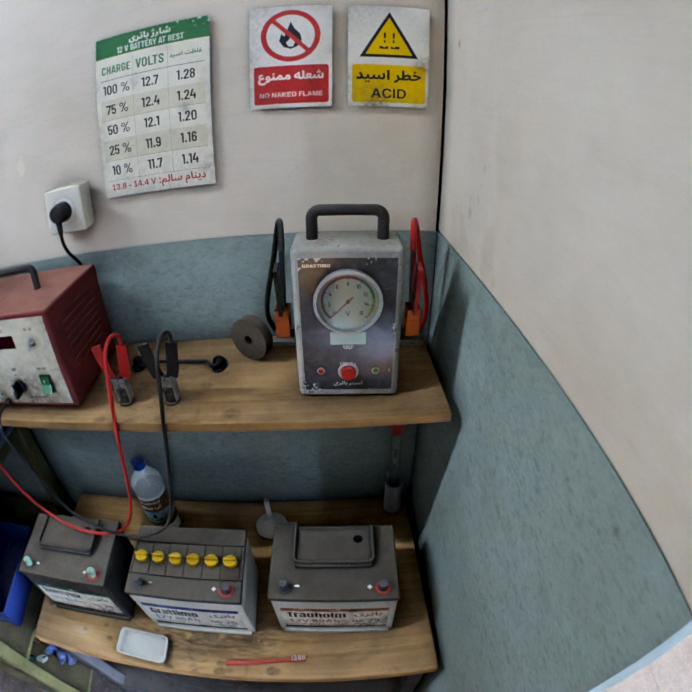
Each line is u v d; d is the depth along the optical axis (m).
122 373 0.616
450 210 0.670
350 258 0.553
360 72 0.584
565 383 0.355
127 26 0.488
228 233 0.719
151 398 0.658
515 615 0.423
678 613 0.174
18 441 0.860
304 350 0.626
